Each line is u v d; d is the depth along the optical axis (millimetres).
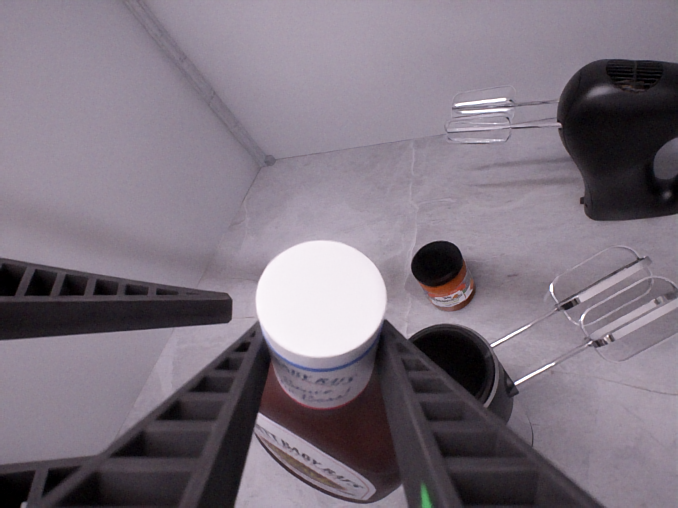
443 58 681
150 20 789
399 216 744
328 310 132
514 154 701
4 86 627
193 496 71
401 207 754
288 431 207
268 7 706
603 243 551
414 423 93
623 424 437
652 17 543
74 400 711
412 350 132
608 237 552
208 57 838
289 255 142
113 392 764
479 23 618
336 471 218
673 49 565
